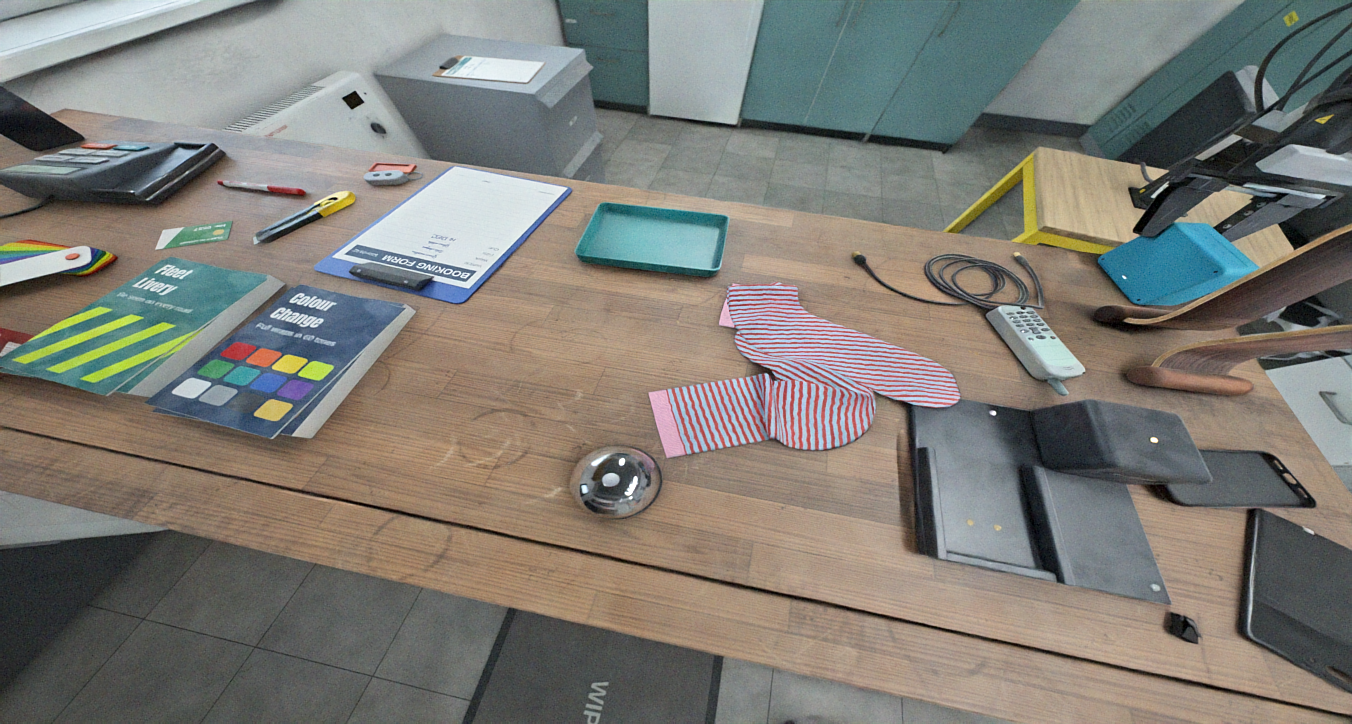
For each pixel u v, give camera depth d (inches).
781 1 70.36
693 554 12.47
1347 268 13.35
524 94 46.76
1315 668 11.20
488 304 18.12
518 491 13.39
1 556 31.61
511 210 21.91
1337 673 11.30
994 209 80.76
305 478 13.39
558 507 13.14
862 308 18.81
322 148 25.10
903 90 80.70
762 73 82.75
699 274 19.27
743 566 12.33
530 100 47.39
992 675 10.99
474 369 16.10
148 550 40.61
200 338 15.77
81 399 14.74
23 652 34.43
